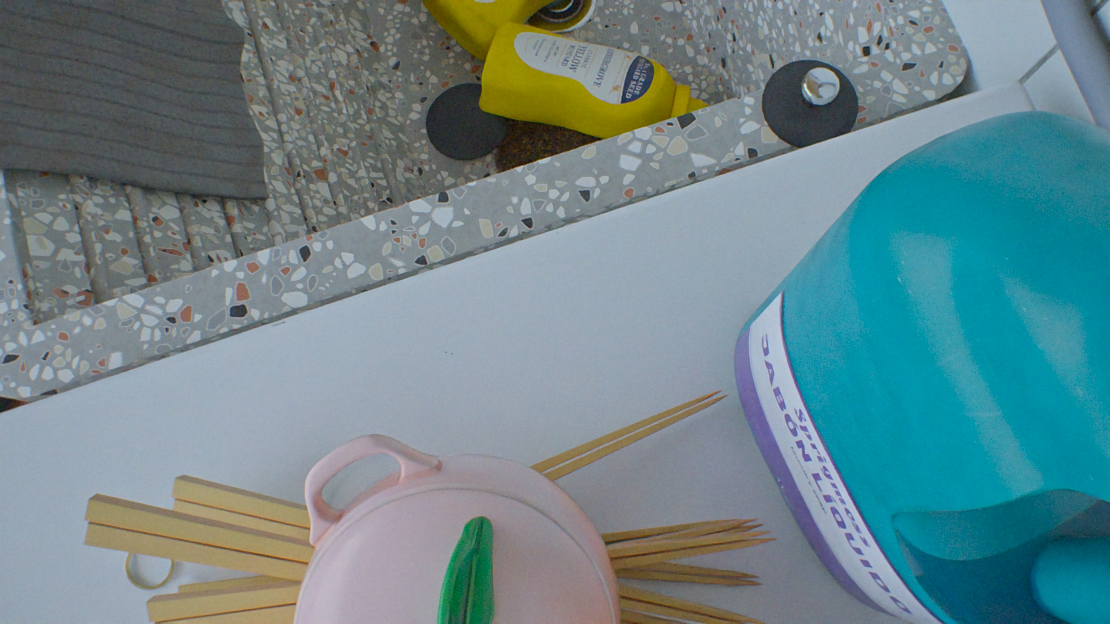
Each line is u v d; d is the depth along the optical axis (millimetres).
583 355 356
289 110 658
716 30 744
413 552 243
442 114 769
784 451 304
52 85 490
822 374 237
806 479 292
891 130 379
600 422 350
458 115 768
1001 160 181
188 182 538
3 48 473
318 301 435
